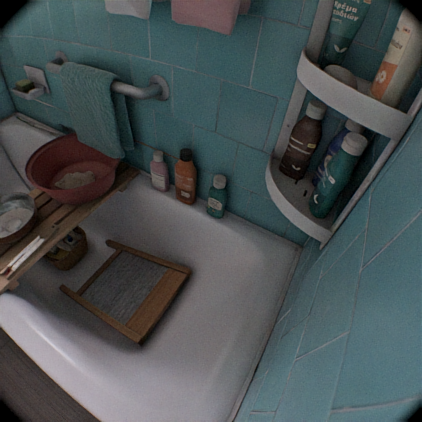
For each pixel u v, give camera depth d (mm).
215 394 535
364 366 167
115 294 905
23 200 784
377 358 157
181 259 995
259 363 575
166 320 820
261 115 605
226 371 570
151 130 832
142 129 850
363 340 189
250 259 805
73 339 651
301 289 536
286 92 539
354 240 342
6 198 761
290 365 341
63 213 807
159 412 504
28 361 877
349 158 424
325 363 236
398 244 208
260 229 867
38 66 904
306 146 534
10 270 653
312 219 526
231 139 697
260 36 487
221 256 870
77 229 1113
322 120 539
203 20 443
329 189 469
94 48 714
